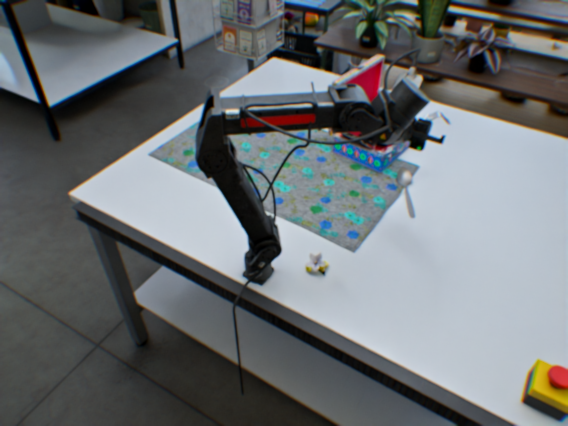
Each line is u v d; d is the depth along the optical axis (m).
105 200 1.224
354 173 1.315
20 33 2.339
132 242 1.137
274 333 1.530
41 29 3.454
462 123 1.529
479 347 0.910
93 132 2.841
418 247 1.109
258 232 0.919
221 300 1.626
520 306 0.984
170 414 1.562
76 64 3.021
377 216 1.183
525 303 0.990
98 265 2.048
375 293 1.006
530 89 1.921
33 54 3.128
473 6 2.042
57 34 3.387
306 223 1.161
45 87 2.784
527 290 1.016
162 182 1.283
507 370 0.875
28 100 3.124
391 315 0.964
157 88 3.268
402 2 2.713
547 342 0.920
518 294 1.008
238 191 0.839
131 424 1.536
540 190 1.274
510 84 1.952
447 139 1.458
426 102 0.759
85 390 1.621
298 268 1.056
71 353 1.727
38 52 3.153
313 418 1.557
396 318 0.959
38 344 1.754
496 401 0.830
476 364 0.883
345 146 1.342
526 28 2.461
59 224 2.238
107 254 1.387
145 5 3.659
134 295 1.581
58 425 1.531
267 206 1.207
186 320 1.564
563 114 2.882
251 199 0.859
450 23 2.993
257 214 0.885
